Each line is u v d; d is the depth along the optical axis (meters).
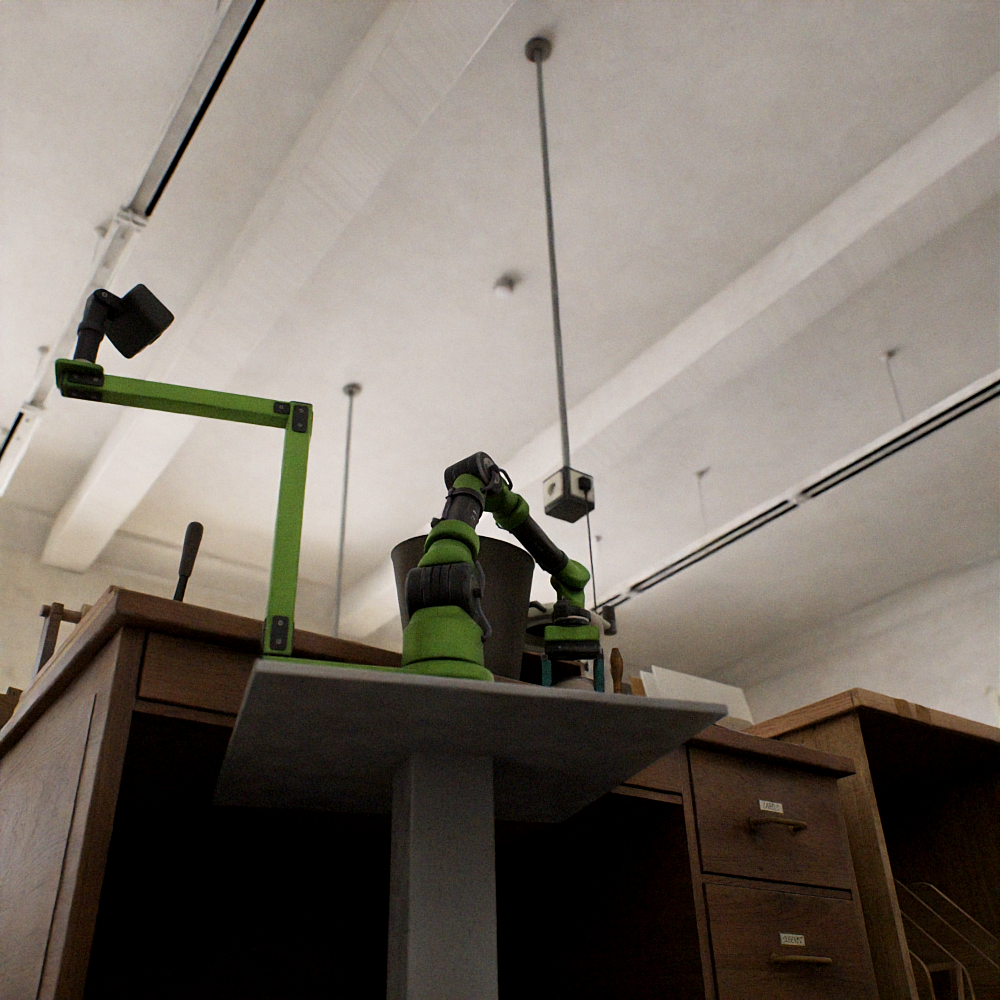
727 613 8.975
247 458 6.625
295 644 1.318
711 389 5.626
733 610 8.923
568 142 4.514
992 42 4.142
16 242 4.934
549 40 4.077
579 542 7.753
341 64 4.144
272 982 1.851
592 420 6.036
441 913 1.097
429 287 5.288
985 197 4.469
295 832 2.002
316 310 5.416
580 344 5.722
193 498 7.036
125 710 1.186
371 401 6.128
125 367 5.783
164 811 1.872
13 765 1.561
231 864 1.901
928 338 5.765
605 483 7.021
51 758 1.341
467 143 4.503
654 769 1.640
